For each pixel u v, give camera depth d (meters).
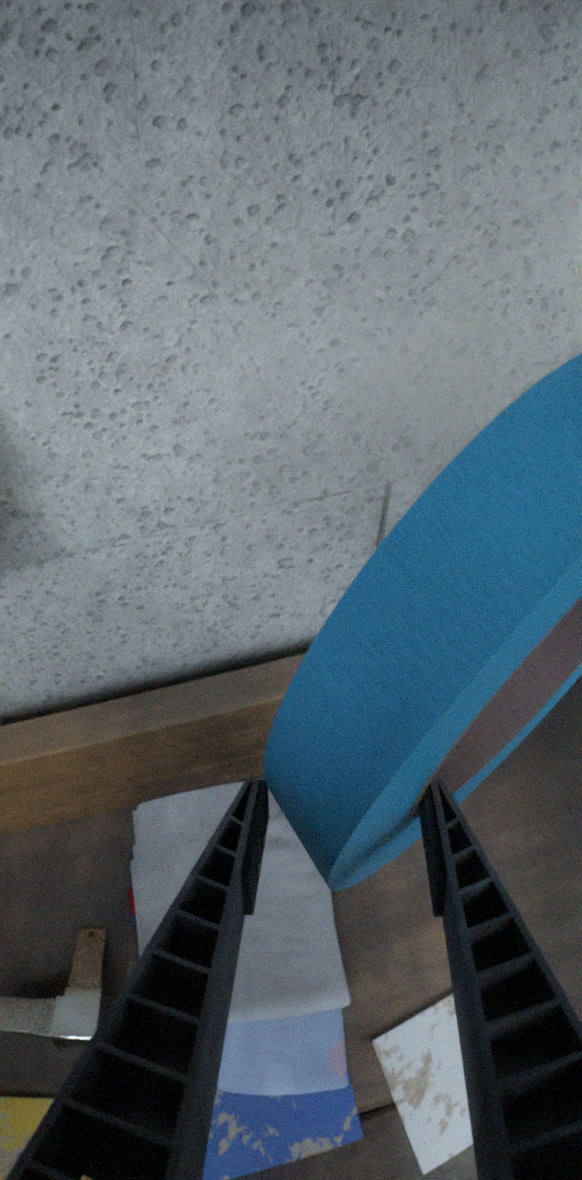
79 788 0.440
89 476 0.300
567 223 0.259
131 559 0.349
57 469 0.291
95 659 0.407
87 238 0.218
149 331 0.253
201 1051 0.092
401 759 0.112
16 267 0.217
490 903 0.127
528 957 0.107
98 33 0.169
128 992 0.102
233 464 0.319
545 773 0.501
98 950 0.431
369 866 0.170
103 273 0.230
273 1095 0.399
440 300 0.276
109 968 0.434
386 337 0.285
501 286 0.277
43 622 0.367
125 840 0.473
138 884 0.453
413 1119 0.395
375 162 0.224
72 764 0.412
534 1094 0.087
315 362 0.286
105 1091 0.094
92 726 0.402
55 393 0.262
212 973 0.107
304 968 0.423
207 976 0.106
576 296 0.290
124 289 0.237
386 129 0.215
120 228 0.219
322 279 0.256
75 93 0.181
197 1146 0.086
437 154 0.226
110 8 0.165
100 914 0.450
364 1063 0.413
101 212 0.212
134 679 0.435
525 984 0.108
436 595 0.108
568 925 0.452
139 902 0.445
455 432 0.340
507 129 0.223
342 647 0.118
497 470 0.108
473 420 0.337
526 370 0.319
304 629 0.442
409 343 0.290
